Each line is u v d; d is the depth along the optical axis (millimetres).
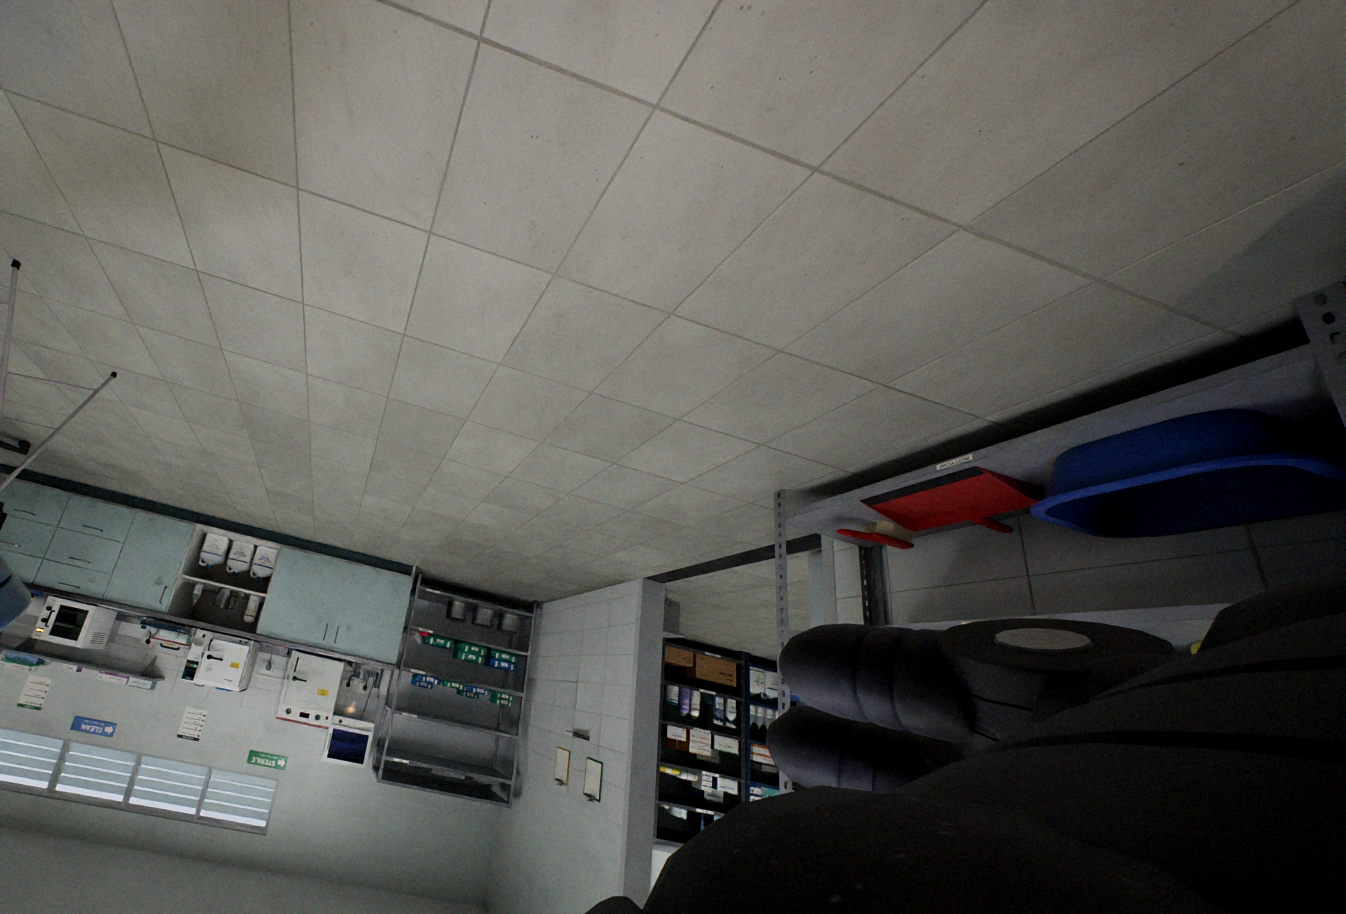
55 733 3430
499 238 908
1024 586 1194
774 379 1099
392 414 1597
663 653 3929
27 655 3291
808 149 678
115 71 771
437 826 3730
